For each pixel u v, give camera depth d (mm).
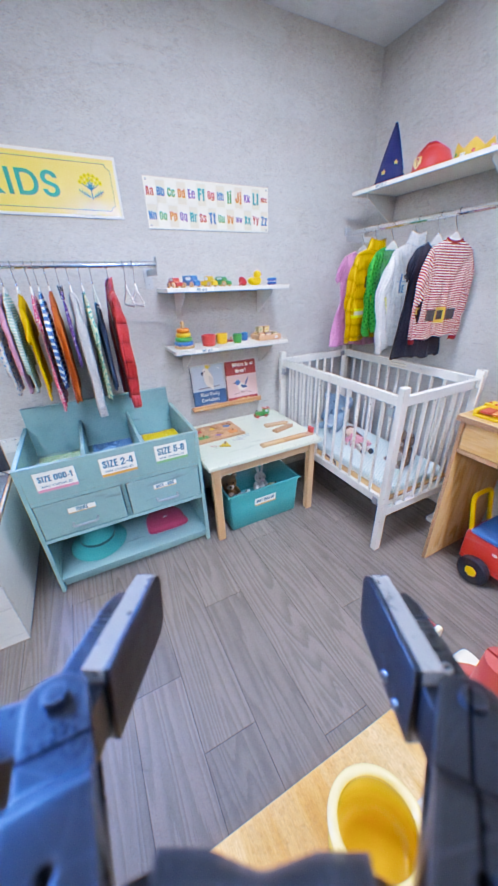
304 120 1679
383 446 2065
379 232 2000
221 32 1395
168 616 1428
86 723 62
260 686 1170
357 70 1700
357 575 1597
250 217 1741
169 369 1870
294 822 270
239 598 1499
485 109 1409
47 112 1255
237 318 1936
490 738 58
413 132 1692
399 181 1571
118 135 1374
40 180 1316
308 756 994
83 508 1433
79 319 1253
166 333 1783
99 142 1356
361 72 1713
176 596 1518
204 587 1559
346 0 1424
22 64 1180
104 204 1438
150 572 1650
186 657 1269
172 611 1449
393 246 1688
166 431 1767
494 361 1611
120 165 1416
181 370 1904
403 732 79
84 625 1401
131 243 1546
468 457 1460
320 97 1671
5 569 1292
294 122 1661
